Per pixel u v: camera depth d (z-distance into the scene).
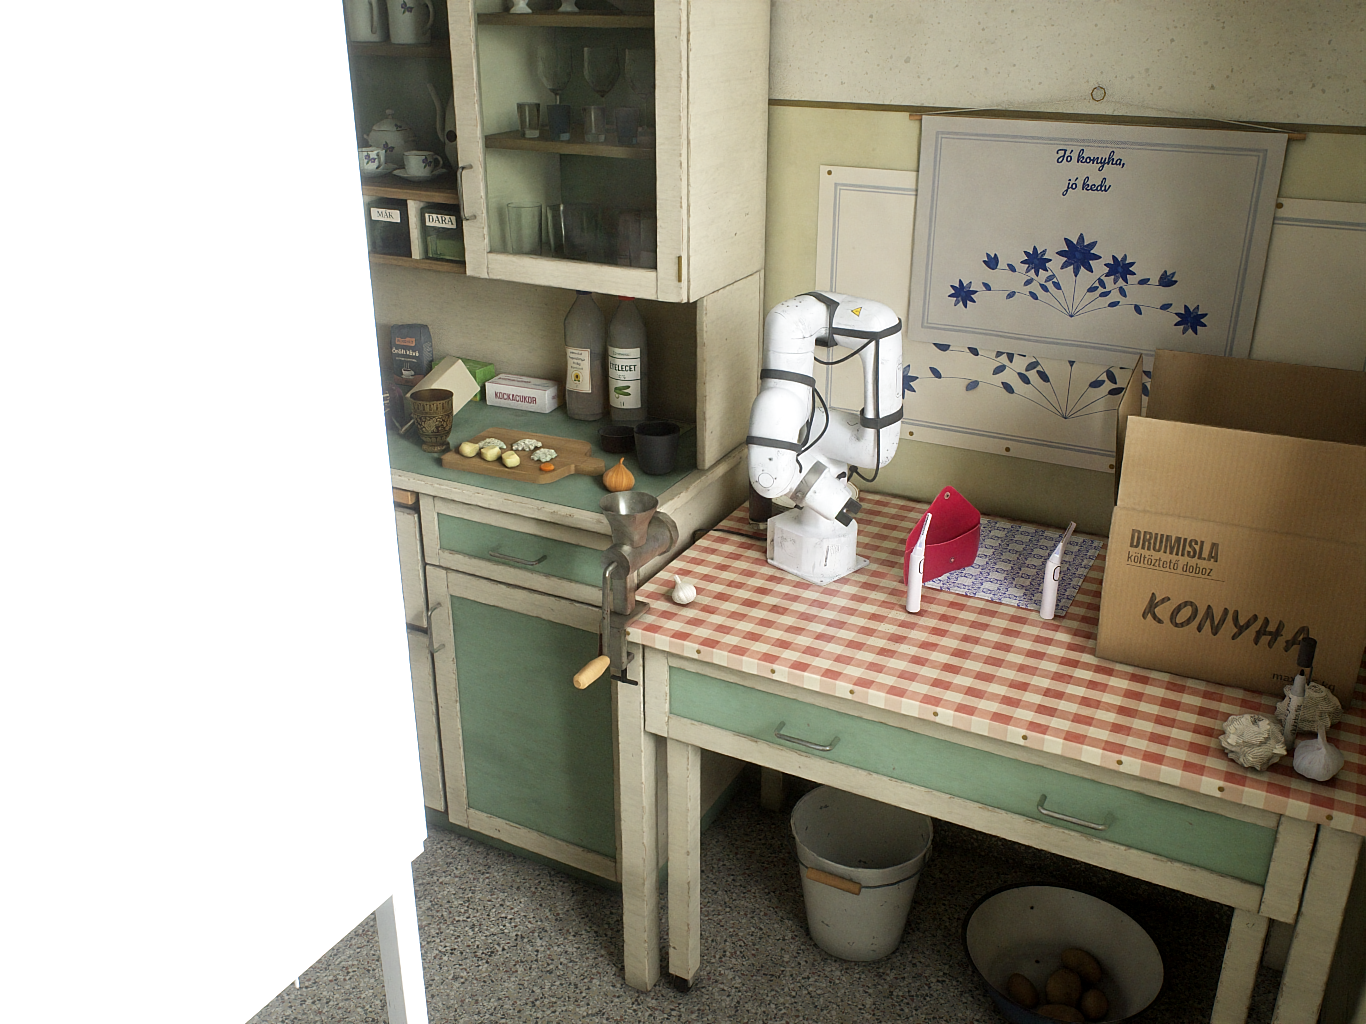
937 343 2.312
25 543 0.818
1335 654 1.725
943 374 2.327
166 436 0.899
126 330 0.854
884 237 2.289
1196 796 1.654
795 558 2.131
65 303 0.810
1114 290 2.126
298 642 1.057
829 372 2.436
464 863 2.637
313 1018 2.250
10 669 0.826
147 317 0.866
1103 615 1.849
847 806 2.491
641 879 2.203
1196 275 2.055
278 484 1.003
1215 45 1.937
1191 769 1.619
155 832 0.961
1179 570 1.772
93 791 0.903
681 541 2.310
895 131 2.215
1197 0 1.927
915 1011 2.262
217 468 0.945
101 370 0.843
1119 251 2.100
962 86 2.135
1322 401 1.906
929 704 1.763
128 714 0.917
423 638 2.472
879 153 2.243
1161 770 1.630
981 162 2.155
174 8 0.838
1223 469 1.684
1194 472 1.703
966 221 2.202
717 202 2.188
